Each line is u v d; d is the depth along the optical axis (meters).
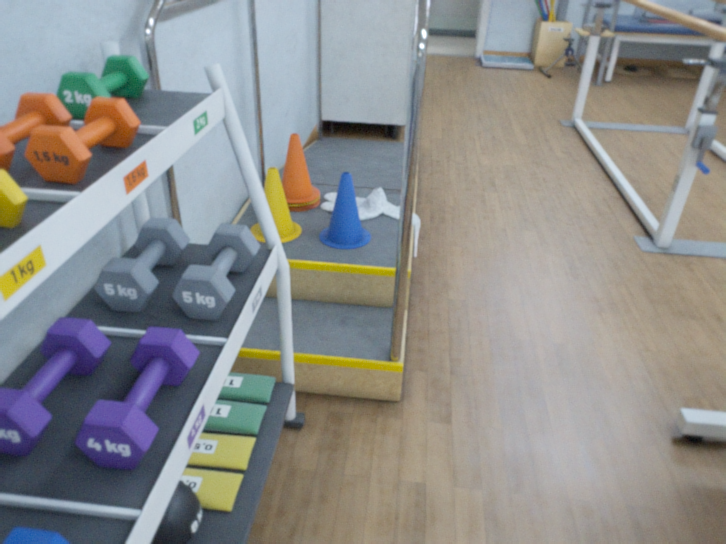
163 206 1.513
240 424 1.324
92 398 0.868
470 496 1.397
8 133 0.747
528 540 1.301
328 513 1.344
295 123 3.046
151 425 0.755
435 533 1.309
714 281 2.303
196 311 1.034
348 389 1.660
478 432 1.574
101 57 1.164
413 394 1.693
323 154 3.010
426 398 1.681
